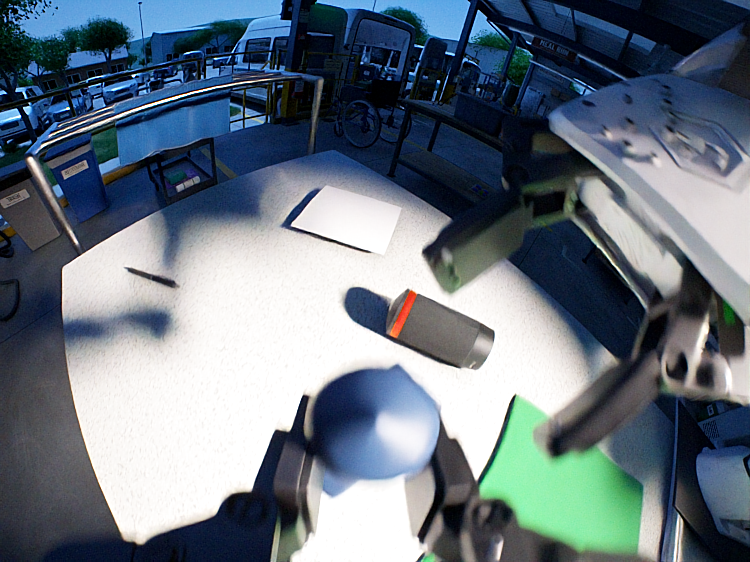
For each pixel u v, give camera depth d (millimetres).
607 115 57
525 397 323
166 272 342
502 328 397
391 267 435
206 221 428
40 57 6686
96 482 547
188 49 23541
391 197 577
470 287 442
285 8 2026
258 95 5163
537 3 3267
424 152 2678
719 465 175
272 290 364
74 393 185
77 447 594
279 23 3621
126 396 215
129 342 258
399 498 223
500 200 78
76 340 226
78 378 198
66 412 658
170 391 241
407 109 2029
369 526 198
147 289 315
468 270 95
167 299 314
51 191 228
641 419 309
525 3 3551
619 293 2266
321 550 172
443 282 93
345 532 190
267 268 387
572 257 2419
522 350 376
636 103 52
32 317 832
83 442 621
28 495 373
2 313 743
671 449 262
